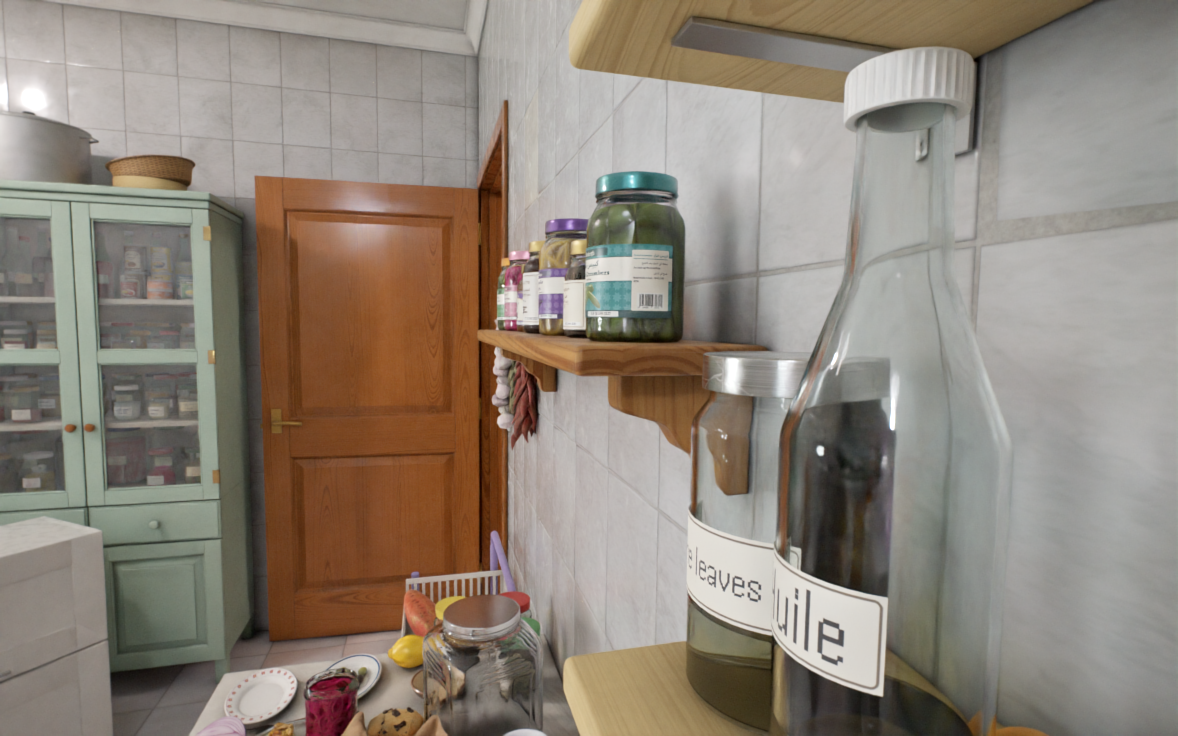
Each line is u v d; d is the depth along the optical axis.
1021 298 0.268
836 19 0.248
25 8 2.495
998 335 0.279
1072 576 0.248
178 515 2.388
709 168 0.563
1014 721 0.273
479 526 3.032
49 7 2.516
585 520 1.020
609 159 0.869
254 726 1.054
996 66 0.281
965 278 0.296
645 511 0.737
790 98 0.437
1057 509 0.254
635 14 0.246
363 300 2.788
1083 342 0.243
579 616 1.069
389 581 2.921
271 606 2.805
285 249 2.699
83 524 2.304
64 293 2.230
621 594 0.832
